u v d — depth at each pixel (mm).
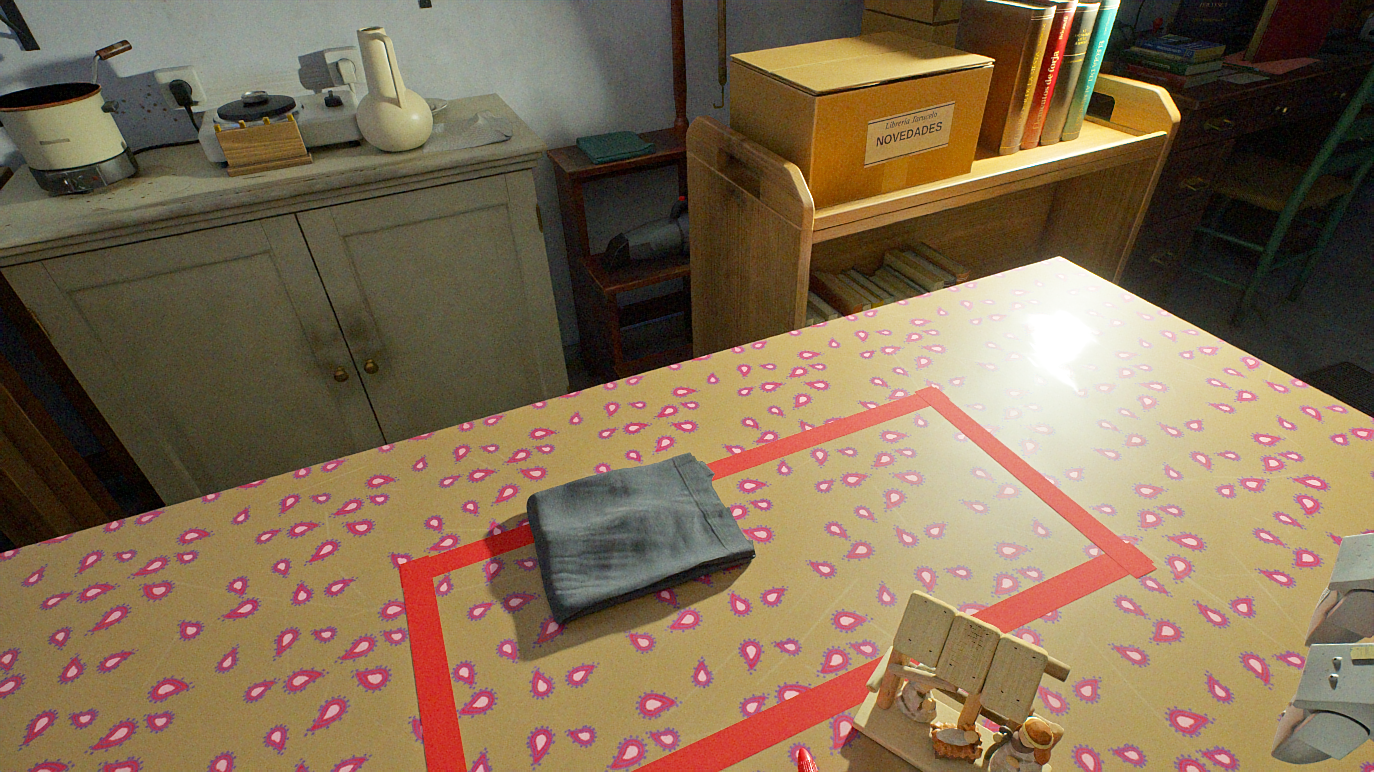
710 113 2072
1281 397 844
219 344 1413
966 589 644
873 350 951
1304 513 701
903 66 1078
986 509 720
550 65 1810
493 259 1563
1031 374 897
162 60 1477
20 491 1250
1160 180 2101
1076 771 516
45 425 1385
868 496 739
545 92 1841
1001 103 1226
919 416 839
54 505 1332
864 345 961
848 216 1053
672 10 1804
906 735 533
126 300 1302
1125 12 2548
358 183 1331
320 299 1449
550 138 1912
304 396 1550
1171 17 2439
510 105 1821
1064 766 519
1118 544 678
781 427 832
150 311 1328
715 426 837
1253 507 710
